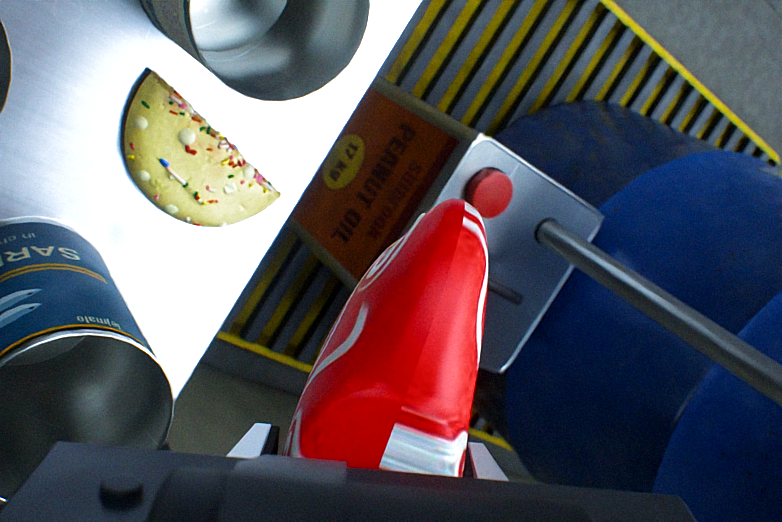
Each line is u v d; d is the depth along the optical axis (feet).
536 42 4.864
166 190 1.442
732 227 3.814
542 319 4.145
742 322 3.452
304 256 4.683
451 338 0.619
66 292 1.208
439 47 4.599
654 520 0.497
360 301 0.664
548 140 4.730
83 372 1.442
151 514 0.356
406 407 0.614
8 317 1.158
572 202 3.842
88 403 1.379
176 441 3.929
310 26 1.373
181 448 3.897
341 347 0.646
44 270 1.253
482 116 4.882
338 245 3.847
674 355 3.576
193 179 1.448
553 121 4.871
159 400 1.258
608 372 3.792
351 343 0.638
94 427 1.332
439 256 0.629
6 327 1.141
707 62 5.927
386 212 3.702
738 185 4.080
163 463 0.498
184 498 0.363
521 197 3.700
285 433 4.726
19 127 1.349
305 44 1.358
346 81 1.572
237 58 1.402
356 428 0.613
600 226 4.131
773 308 3.418
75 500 0.451
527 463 4.560
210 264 1.581
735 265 3.647
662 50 5.373
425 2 4.463
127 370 1.370
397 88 4.041
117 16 1.355
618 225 4.083
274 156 1.561
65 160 1.398
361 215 3.813
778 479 3.129
